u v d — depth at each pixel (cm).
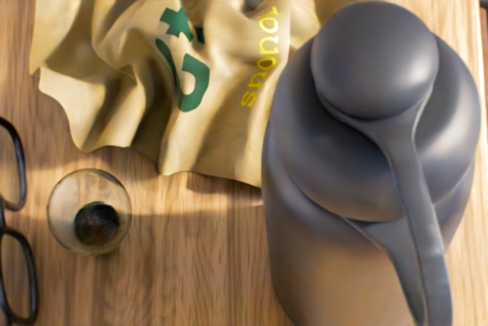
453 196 43.1
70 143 67.0
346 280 46.6
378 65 37.1
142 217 65.3
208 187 65.7
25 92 68.2
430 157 38.3
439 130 38.6
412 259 41.2
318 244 43.9
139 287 63.9
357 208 39.3
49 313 63.6
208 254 64.4
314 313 54.7
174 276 64.1
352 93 37.2
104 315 63.5
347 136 38.7
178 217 65.2
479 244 63.9
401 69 37.1
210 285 63.8
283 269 51.9
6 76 68.6
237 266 64.1
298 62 40.6
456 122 38.8
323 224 42.9
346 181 38.6
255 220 65.0
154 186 65.9
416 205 36.4
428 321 36.7
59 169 66.5
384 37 37.5
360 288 47.6
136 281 64.1
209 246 64.6
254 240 64.6
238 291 63.6
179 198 65.6
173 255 64.5
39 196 66.0
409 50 37.4
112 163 66.4
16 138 66.3
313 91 39.8
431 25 68.6
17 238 63.5
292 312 58.5
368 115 37.7
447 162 38.7
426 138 38.4
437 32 68.4
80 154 66.7
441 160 38.5
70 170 66.4
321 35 38.4
